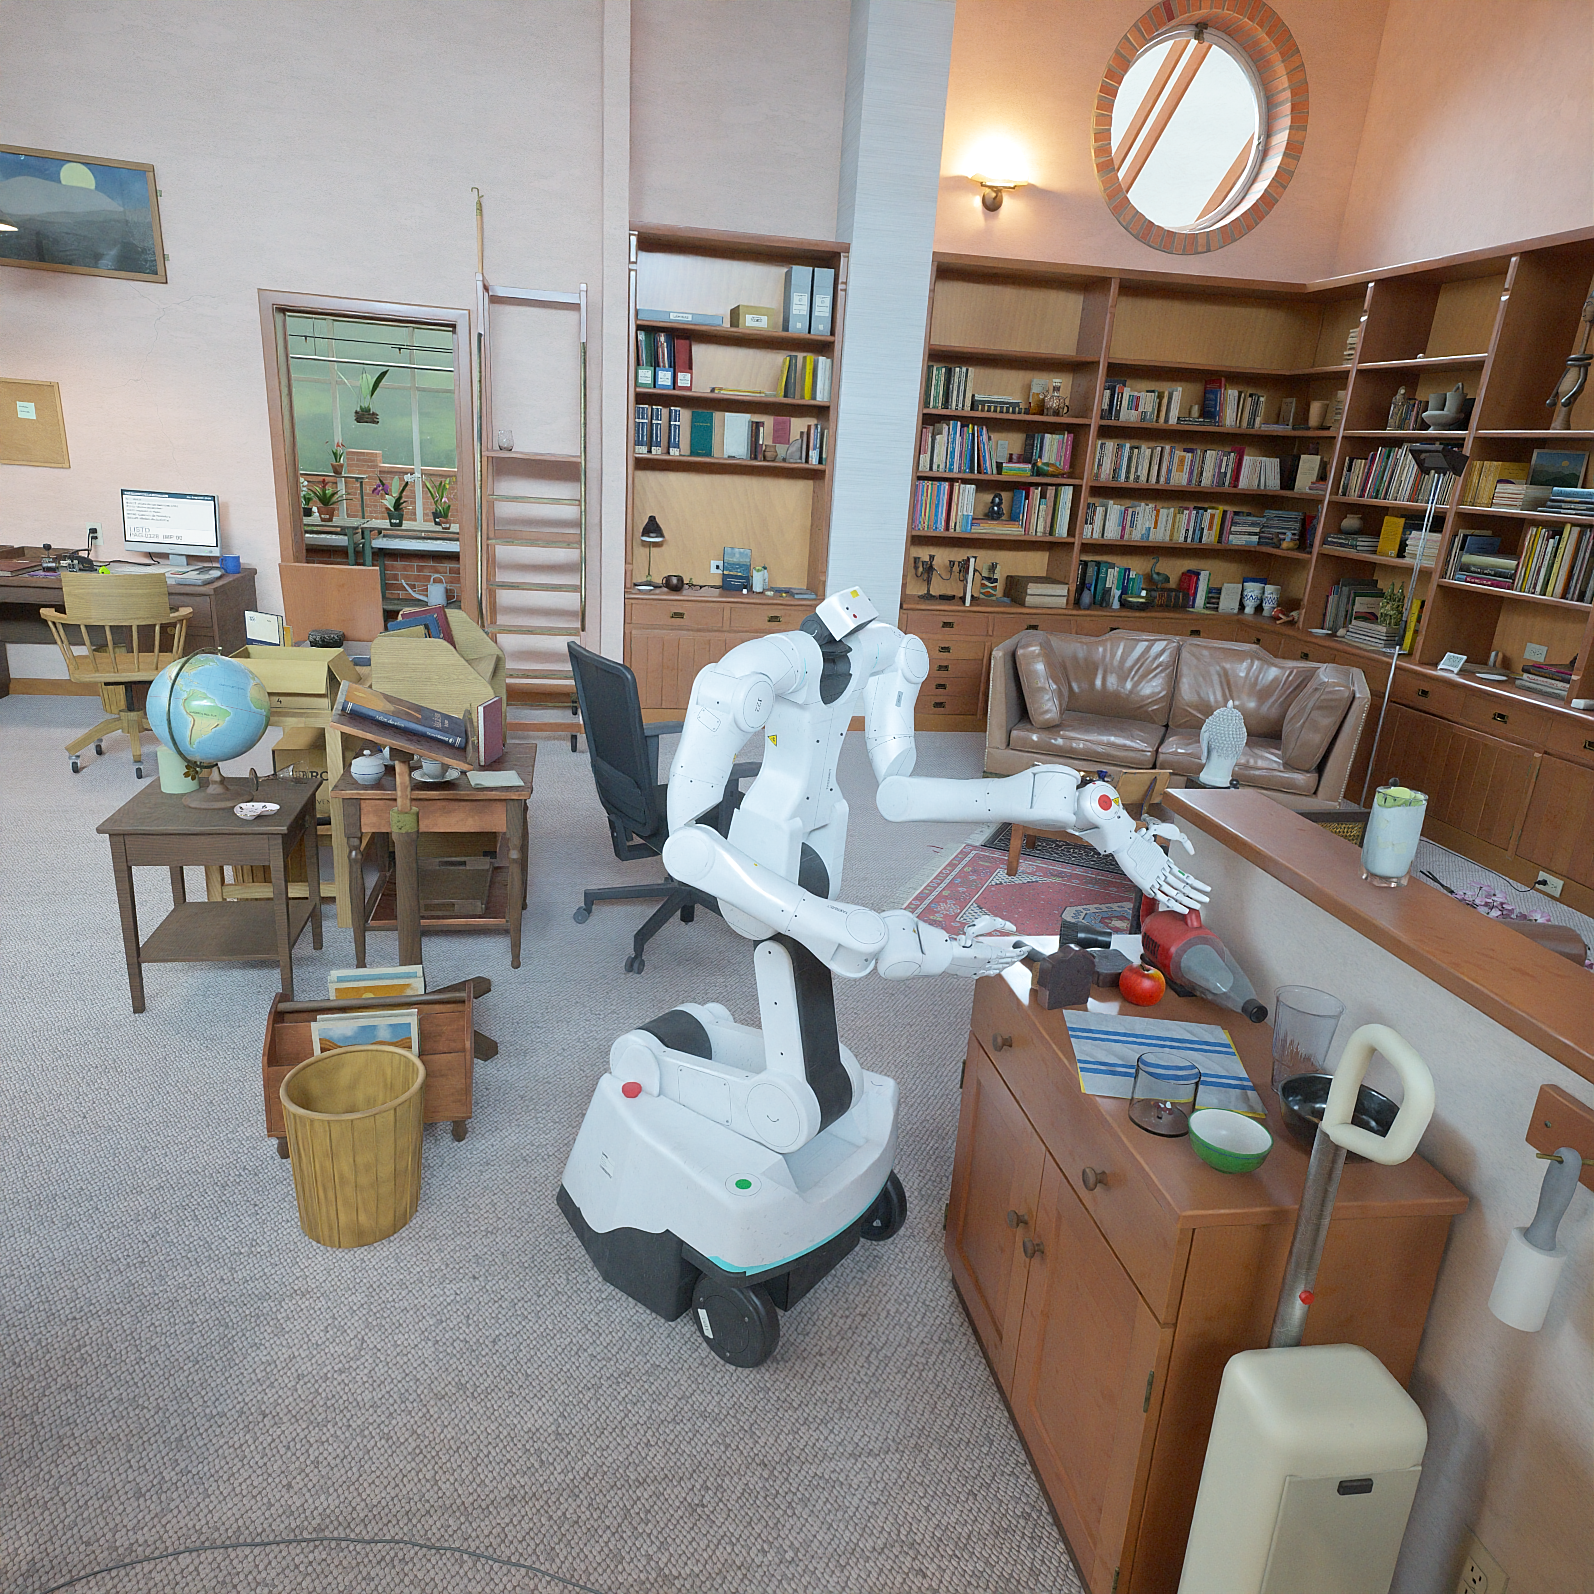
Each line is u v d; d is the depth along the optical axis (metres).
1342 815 3.386
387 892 3.702
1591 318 4.905
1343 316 6.832
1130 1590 1.625
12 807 4.702
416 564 9.235
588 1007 3.397
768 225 6.316
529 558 6.632
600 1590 1.730
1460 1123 1.526
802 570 6.926
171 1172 2.579
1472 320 5.872
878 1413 2.062
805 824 2.045
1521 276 5.152
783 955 2.090
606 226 5.774
